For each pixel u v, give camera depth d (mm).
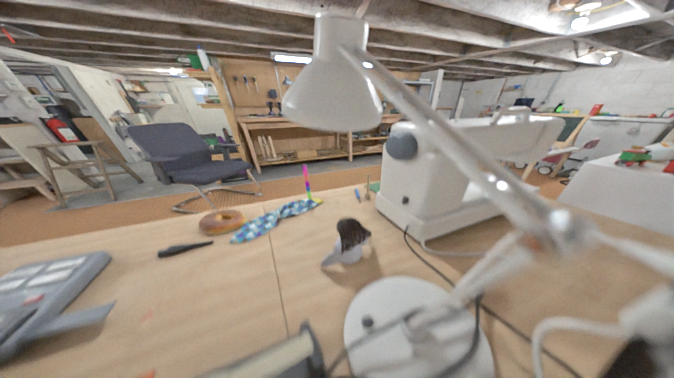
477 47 2126
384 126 3691
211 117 4500
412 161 353
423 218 383
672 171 720
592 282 321
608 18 1366
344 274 339
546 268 349
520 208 91
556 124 425
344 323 263
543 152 468
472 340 230
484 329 255
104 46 1990
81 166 1822
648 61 2701
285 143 3096
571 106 3453
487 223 480
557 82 3523
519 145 413
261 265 359
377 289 294
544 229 82
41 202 1872
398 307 266
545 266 353
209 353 232
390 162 414
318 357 189
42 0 1039
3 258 378
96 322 266
